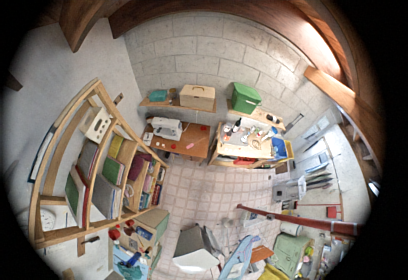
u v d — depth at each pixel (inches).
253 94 22.94
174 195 55.66
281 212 29.34
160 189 48.75
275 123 28.33
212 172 65.56
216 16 7.11
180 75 29.78
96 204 8.43
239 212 44.02
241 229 32.98
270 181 54.14
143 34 12.57
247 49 14.17
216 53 19.40
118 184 17.21
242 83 26.39
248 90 24.03
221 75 26.49
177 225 40.54
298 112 21.30
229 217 42.81
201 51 19.85
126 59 19.96
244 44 13.10
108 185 14.54
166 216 35.94
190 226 40.35
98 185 12.24
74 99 3.65
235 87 24.81
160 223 25.23
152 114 54.37
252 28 6.85
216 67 24.22
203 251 11.85
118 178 17.71
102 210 8.20
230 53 17.90
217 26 10.28
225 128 42.54
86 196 4.79
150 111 52.06
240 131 41.84
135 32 10.81
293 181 29.92
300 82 10.71
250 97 21.86
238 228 34.36
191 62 24.30
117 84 22.34
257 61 16.23
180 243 20.51
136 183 29.89
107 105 12.31
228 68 23.17
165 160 70.71
